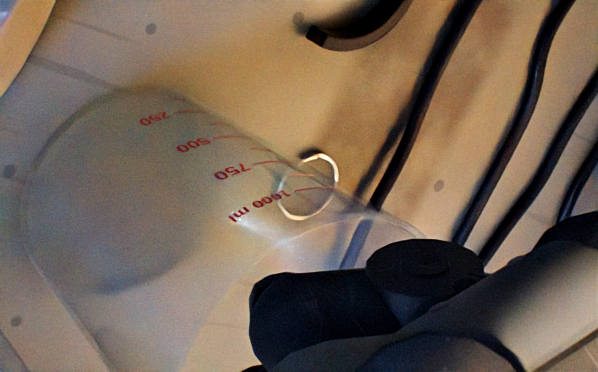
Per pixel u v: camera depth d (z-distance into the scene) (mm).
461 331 127
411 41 636
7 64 475
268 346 173
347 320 172
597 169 760
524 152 717
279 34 590
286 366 134
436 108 665
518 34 676
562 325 128
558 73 706
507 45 674
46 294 577
